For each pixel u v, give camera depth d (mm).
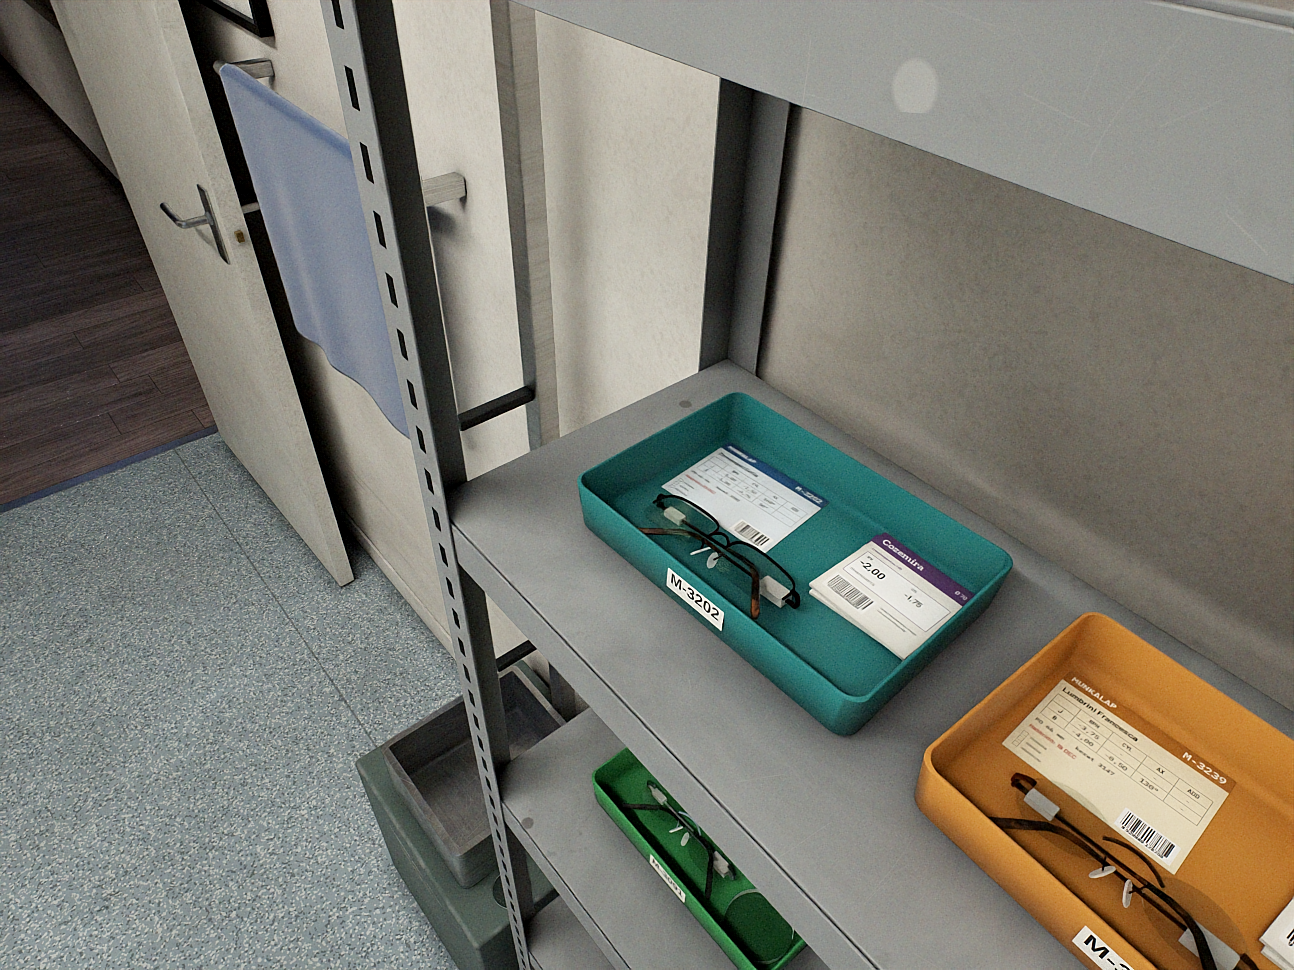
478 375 1294
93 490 2558
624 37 271
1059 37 173
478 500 642
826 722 494
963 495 666
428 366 580
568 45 806
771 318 749
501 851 991
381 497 2046
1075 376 553
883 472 679
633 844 854
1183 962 408
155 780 1870
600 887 829
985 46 185
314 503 2089
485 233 1088
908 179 587
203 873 1723
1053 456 591
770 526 623
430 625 2179
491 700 844
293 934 1642
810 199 660
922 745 496
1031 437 598
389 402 1383
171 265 2159
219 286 1858
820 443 636
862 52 209
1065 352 552
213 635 2168
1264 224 160
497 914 1295
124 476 2608
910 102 205
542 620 561
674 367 893
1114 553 586
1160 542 556
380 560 2307
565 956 1157
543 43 834
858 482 623
